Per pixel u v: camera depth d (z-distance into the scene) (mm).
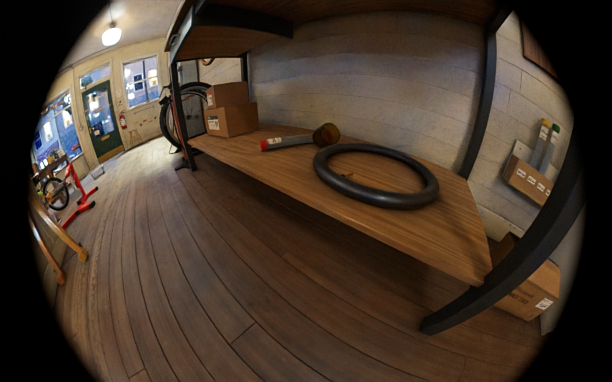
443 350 184
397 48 401
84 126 1101
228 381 166
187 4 176
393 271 400
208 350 215
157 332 205
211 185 783
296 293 361
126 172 1085
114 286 245
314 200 313
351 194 304
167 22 1237
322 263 436
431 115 469
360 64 535
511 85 162
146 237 455
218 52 614
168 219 553
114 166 1410
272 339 263
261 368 205
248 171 428
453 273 173
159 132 3134
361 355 228
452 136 446
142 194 716
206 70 1292
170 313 261
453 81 337
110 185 860
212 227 536
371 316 304
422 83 425
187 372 153
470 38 182
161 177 899
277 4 332
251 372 194
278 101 930
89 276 209
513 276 80
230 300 330
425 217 269
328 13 412
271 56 769
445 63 319
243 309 316
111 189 791
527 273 61
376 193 283
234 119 735
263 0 291
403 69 441
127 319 188
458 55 262
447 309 197
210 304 312
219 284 363
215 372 176
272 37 546
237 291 353
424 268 392
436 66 349
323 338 268
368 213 282
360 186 299
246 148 585
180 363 165
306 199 322
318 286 378
